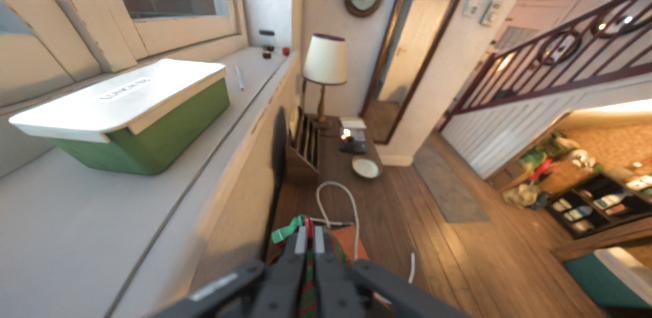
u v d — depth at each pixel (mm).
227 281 61
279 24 585
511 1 837
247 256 299
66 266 80
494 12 865
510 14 2267
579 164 1404
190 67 191
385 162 1842
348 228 426
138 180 132
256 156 323
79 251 87
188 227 112
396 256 408
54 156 134
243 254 279
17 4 115
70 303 70
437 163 2024
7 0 111
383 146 1685
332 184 559
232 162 166
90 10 155
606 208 1293
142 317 73
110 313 73
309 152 605
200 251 113
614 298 911
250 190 301
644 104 863
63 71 149
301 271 75
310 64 592
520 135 1543
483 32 961
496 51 1761
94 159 116
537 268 1158
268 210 456
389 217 492
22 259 77
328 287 56
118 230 101
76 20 148
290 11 558
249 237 307
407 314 53
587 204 1435
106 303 73
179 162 154
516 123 1583
